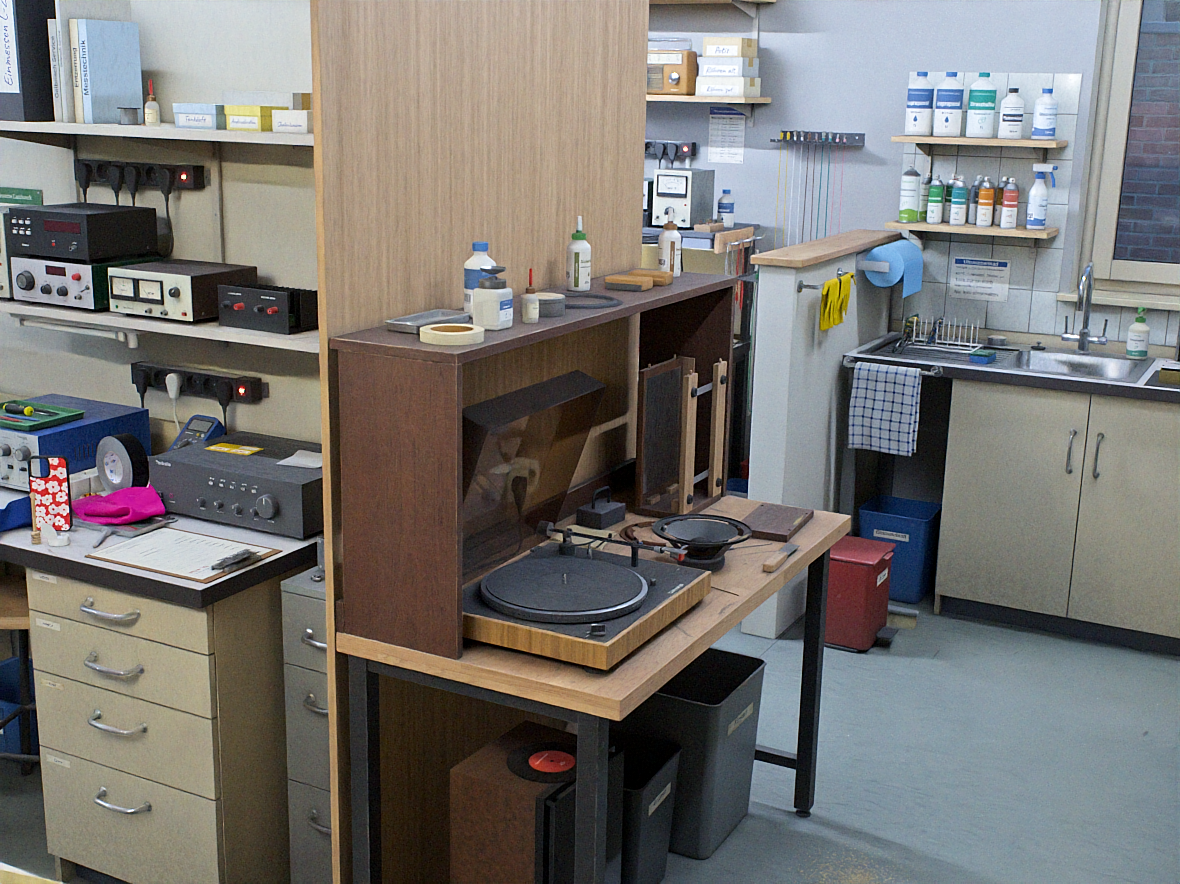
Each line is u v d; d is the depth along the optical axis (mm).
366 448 2452
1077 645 4667
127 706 2912
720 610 2717
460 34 2671
